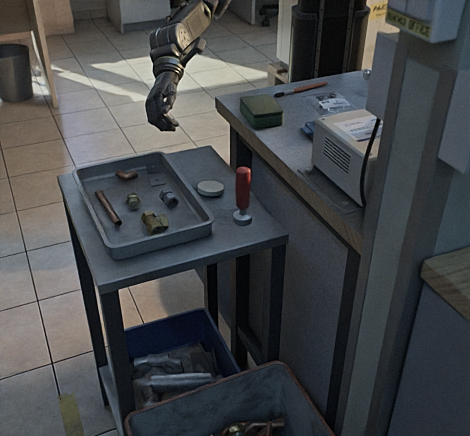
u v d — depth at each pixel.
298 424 1.205
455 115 0.623
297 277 1.275
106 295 0.972
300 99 1.291
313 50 1.765
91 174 1.214
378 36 0.711
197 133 3.038
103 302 0.978
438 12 0.570
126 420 1.101
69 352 1.806
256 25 4.568
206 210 1.065
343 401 1.038
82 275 1.368
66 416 1.616
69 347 1.823
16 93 3.341
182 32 1.221
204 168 1.262
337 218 0.929
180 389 1.406
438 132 0.651
